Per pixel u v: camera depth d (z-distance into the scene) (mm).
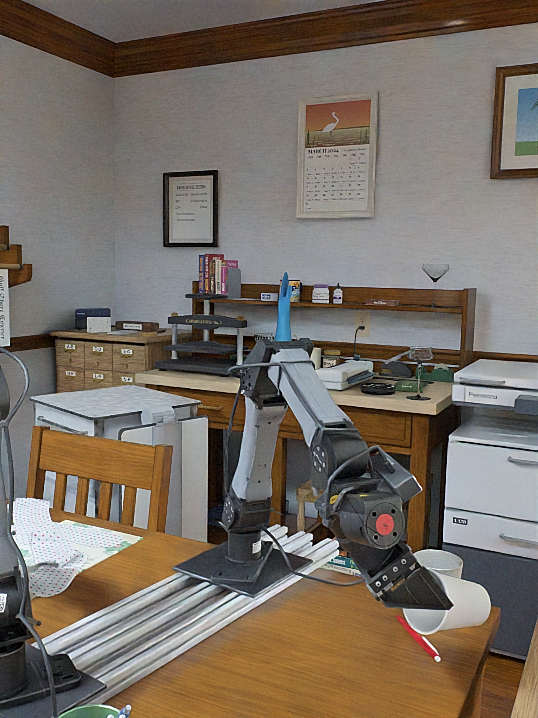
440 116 2883
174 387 2903
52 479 2450
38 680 913
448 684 1001
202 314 3050
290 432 2686
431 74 2882
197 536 2407
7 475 3158
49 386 3350
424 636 1132
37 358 3268
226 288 3214
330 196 3108
